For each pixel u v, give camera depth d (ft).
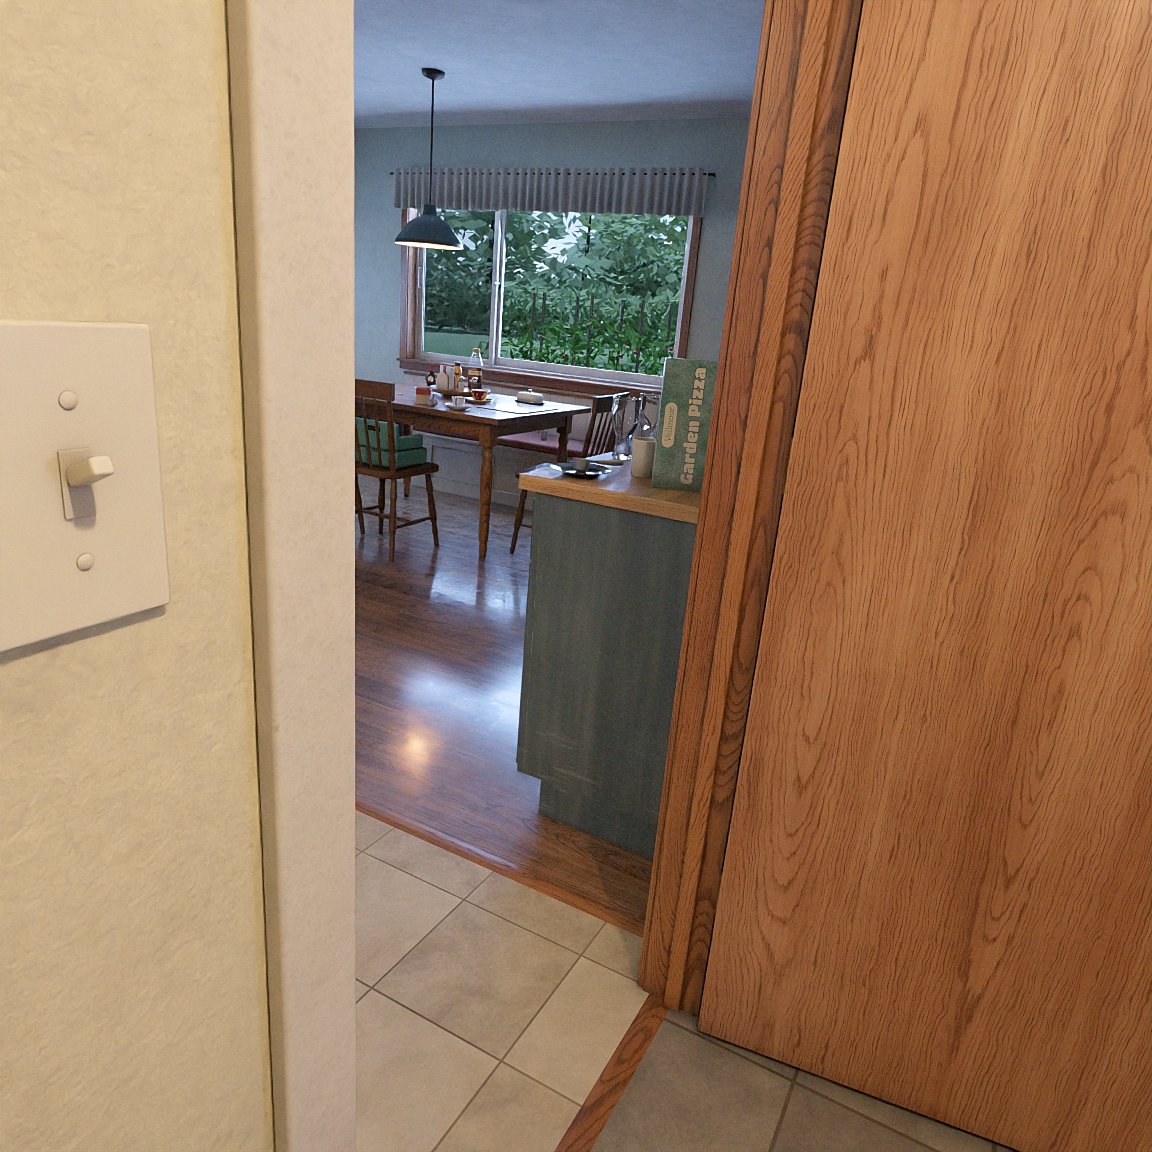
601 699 6.644
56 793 1.063
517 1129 4.453
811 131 3.739
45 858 1.069
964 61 3.361
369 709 8.820
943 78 3.402
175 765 1.220
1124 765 3.825
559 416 15.025
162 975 1.285
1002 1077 4.453
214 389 1.141
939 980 4.442
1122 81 3.194
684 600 6.083
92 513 1.003
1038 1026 4.304
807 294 3.940
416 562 13.864
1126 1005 4.108
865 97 3.520
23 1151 1.134
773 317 4.005
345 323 1.258
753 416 4.164
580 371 18.828
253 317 1.130
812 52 3.659
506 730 8.629
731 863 4.728
